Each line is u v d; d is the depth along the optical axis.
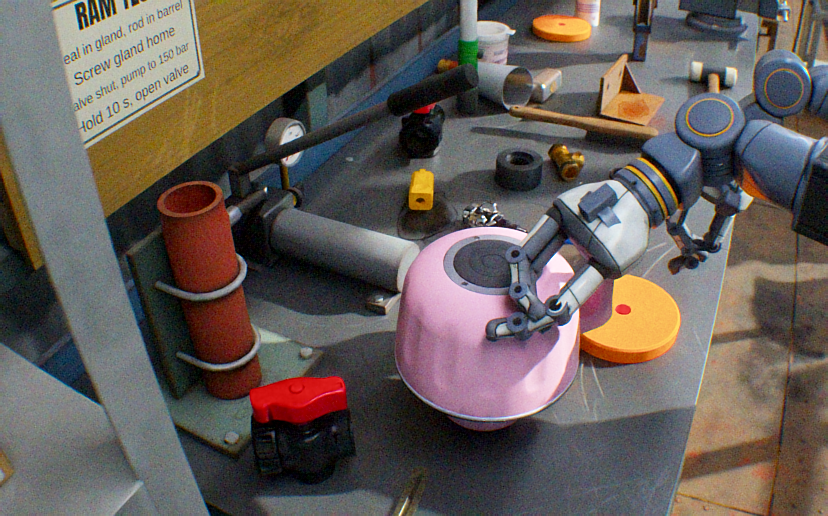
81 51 0.712
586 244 0.587
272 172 1.122
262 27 0.991
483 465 0.714
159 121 0.849
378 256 0.913
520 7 1.990
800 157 0.531
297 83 1.104
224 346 0.740
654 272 0.974
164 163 0.874
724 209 0.706
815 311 2.155
